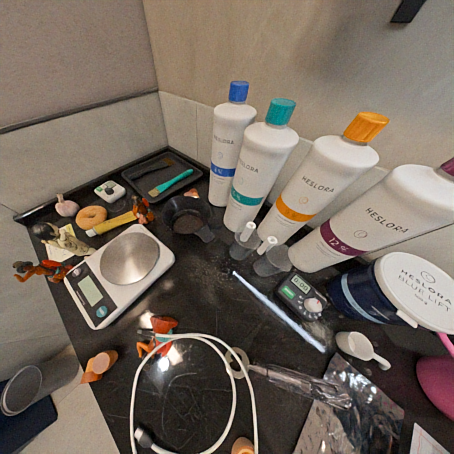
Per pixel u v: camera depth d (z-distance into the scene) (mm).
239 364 225
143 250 292
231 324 255
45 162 332
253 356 231
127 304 252
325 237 225
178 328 252
